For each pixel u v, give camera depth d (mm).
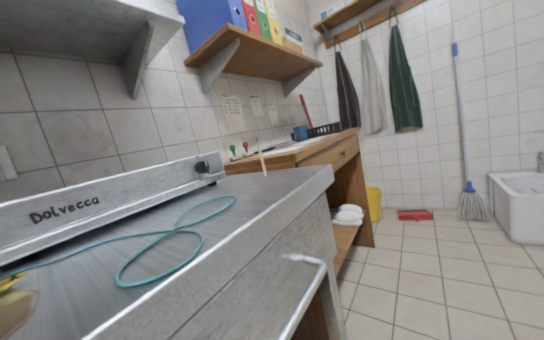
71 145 553
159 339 133
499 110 1386
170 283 143
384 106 1761
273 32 888
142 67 596
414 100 1626
